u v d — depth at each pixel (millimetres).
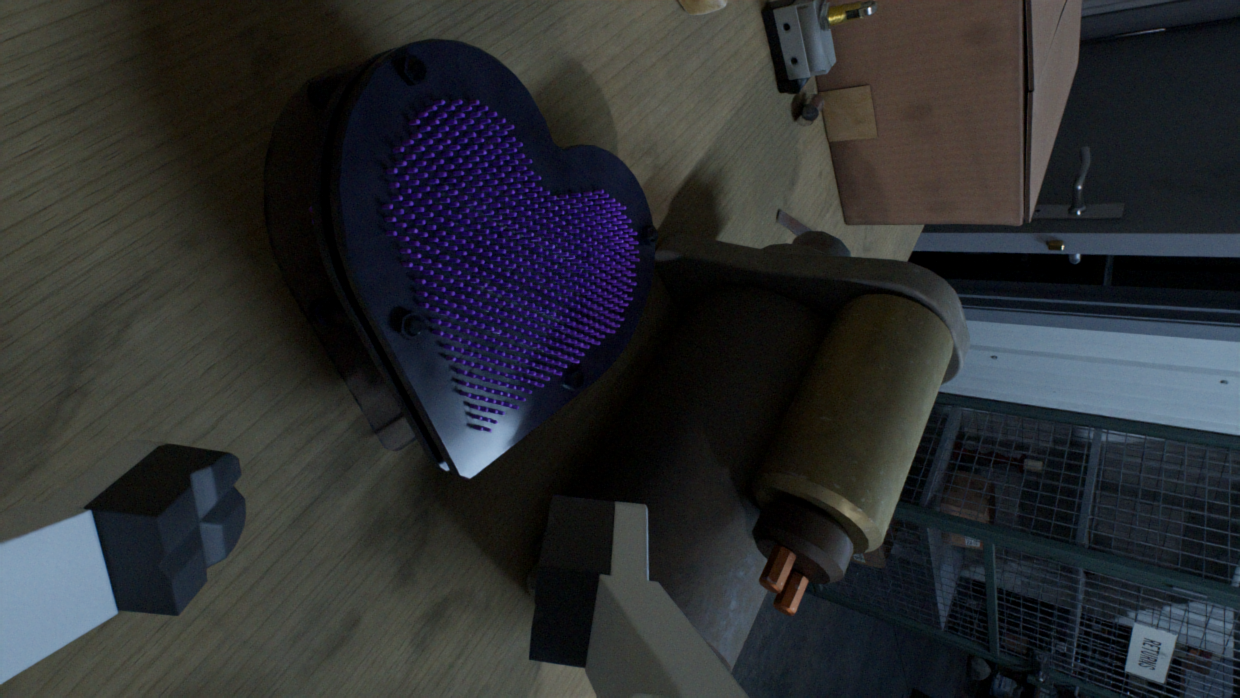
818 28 454
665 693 70
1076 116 1298
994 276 3654
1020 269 3771
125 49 187
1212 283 3941
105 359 191
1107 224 1013
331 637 257
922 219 593
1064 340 2104
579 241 256
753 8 461
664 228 404
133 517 82
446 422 219
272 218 223
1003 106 490
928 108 520
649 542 279
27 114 172
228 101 209
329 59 233
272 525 234
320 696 256
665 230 405
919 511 2167
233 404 220
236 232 215
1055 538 2739
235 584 226
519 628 340
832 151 592
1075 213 1051
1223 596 1701
